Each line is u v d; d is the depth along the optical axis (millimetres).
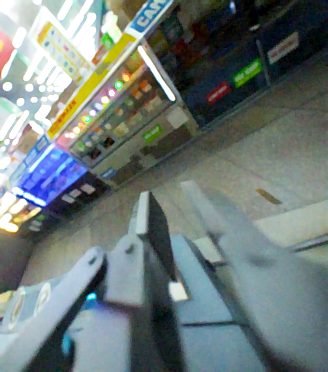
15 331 274
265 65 880
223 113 1081
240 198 738
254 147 842
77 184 1559
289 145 726
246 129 947
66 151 1294
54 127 1212
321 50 833
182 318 123
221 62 872
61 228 2052
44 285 295
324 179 575
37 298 287
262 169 746
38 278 1669
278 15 757
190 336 113
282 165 698
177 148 1231
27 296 318
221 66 881
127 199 1388
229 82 953
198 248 174
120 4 914
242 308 127
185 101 1030
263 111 939
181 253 153
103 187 1584
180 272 143
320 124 689
